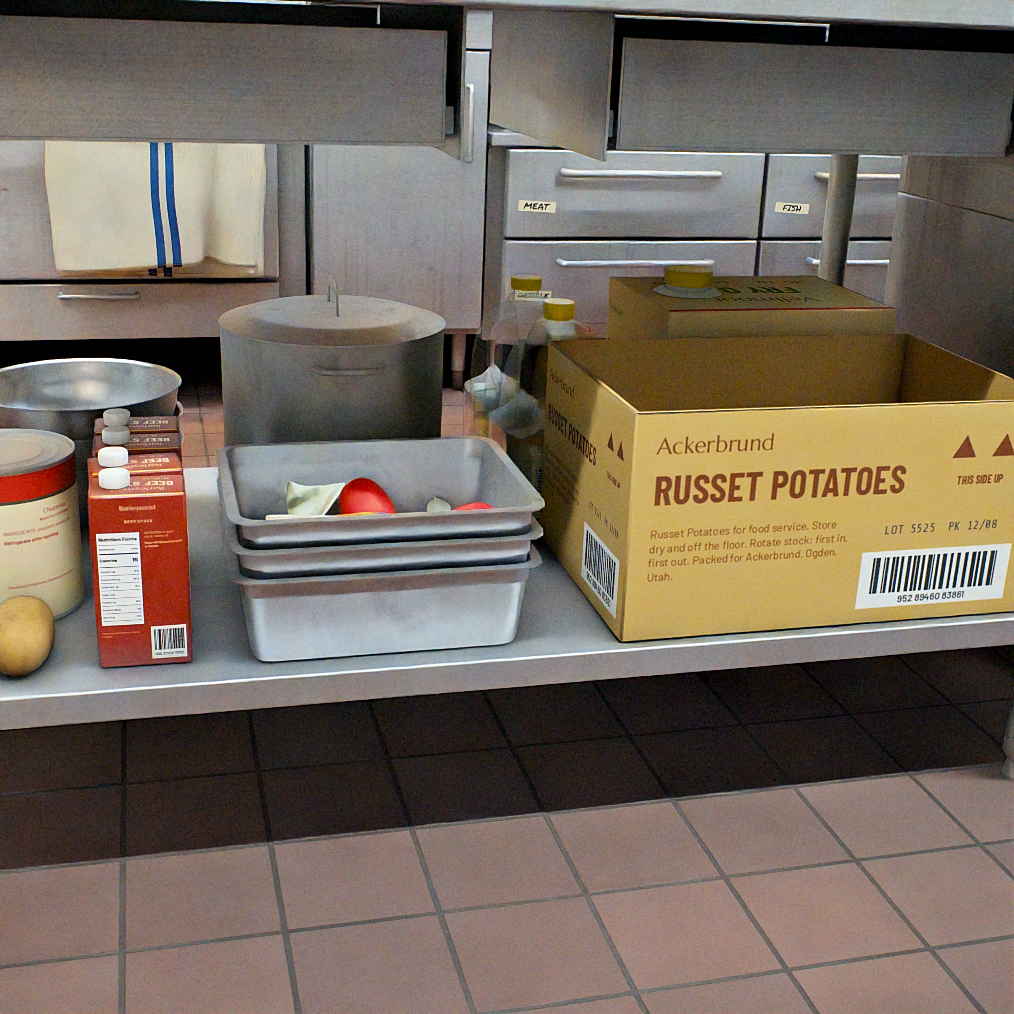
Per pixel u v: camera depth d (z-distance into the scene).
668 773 1.691
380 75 1.374
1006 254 1.860
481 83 3.073
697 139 1.480
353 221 3.105
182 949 1.340
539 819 1.583
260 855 1.494
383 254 3.147
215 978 1.302
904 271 2.114
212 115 1.347
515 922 1.401
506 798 1.623
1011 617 1.597
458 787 1.642
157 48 1.314
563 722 1.804
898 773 1.712
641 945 1.374
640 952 1.364
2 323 2.978
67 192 2.834
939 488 1.525
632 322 1.887
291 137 1.373
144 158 2.847
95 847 1.495
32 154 2.869
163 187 2.873
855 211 3.407
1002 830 1.598
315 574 1.379
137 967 1.312
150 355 3.580
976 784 1.694
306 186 3.138
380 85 1.378
